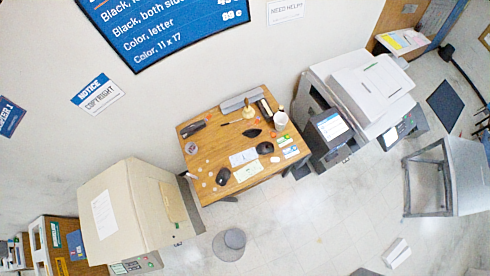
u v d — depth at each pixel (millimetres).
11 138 350
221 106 986
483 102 1498
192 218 1420
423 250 1088
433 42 1810
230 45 738
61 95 454
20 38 178
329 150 763
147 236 748
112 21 380
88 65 453
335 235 1421
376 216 1408
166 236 912
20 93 292
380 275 889
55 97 438
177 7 466
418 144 1600
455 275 729
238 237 1547
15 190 531
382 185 1521
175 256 1518
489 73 1104
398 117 748
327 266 1306
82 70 450
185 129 968
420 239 1158
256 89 1008
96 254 656
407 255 1063
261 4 597
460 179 698
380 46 1179
